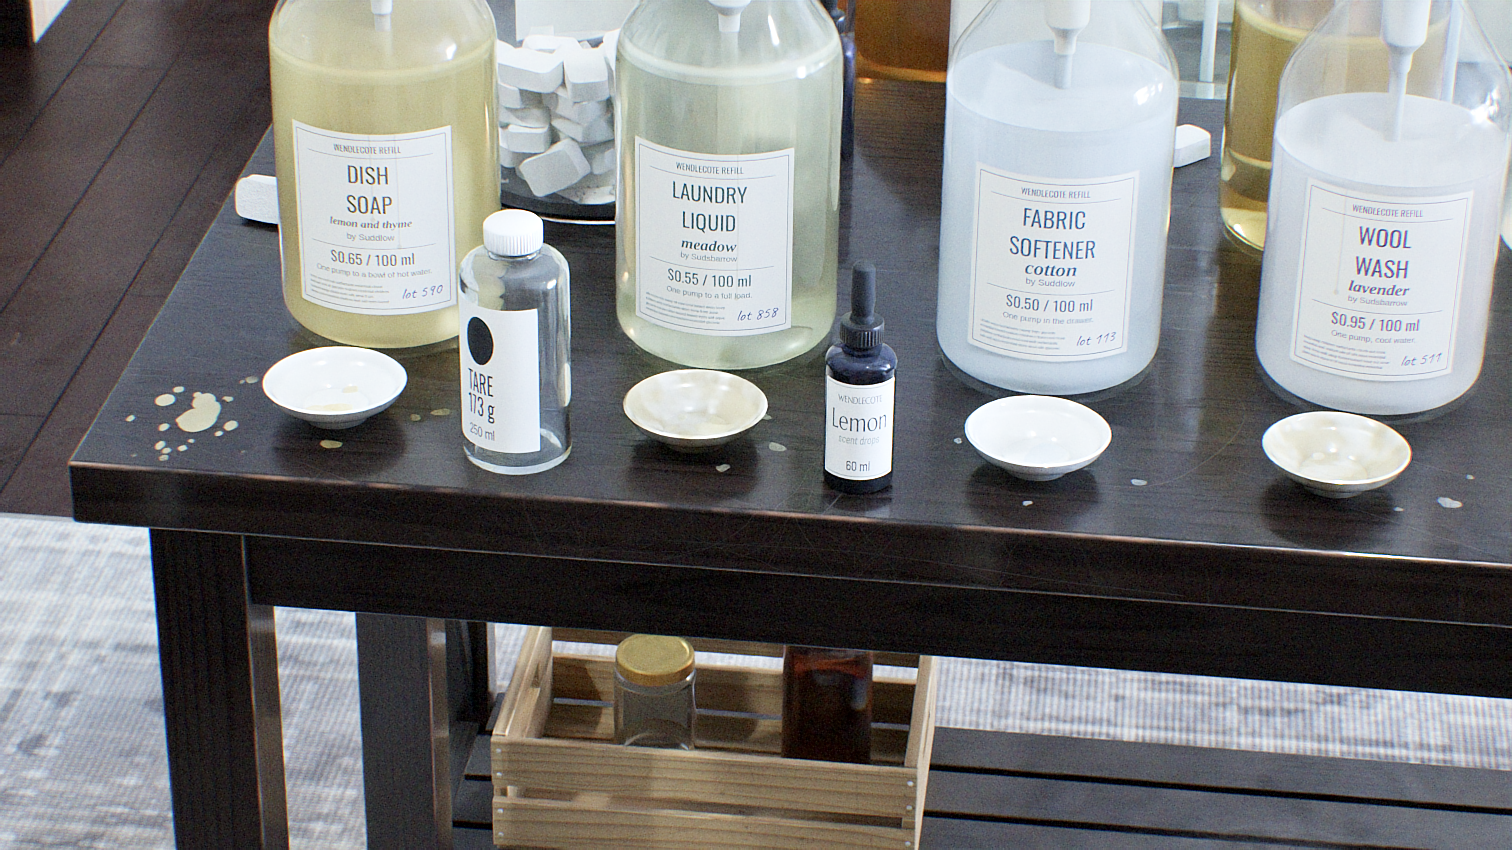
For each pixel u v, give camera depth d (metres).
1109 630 1.919
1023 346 1.932
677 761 2.723
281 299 2.067
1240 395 1.976
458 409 1.950
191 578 1.966
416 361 2.000
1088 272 1.908
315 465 1.891
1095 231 1.896
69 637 3.379
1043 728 3.260
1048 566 1.848
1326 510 1.862
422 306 1.975
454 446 1.912
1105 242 1.902
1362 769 2.913
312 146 1.934
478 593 1.957
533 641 2.859
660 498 1.865
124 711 3.265
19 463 3.691
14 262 4.113
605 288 2.086
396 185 1.935
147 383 1.972
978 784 2.887
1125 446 1.922
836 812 2.831
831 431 1.859
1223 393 1.978
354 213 1.943
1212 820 2.845
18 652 3.354
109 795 3.145
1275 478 1.892
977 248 1.921
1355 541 1.834
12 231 4.187
